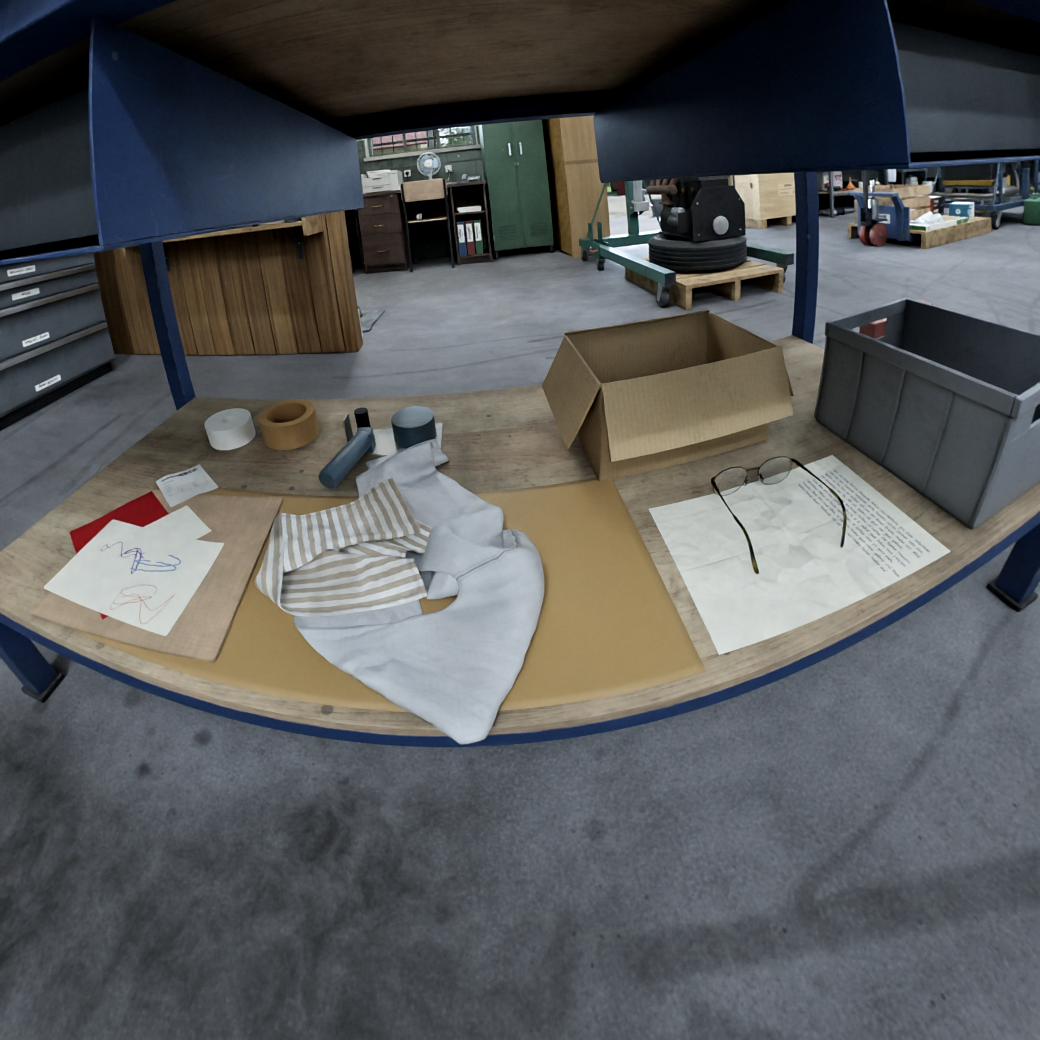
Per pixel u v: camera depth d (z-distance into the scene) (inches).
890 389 13.13
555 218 158.31
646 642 9.45
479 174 170.09
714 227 73.55
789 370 25.10
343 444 25.59
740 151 12.98
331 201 23.06
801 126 9.64
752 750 7.73
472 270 136.53
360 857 6.13
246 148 13.64
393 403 31.22
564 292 95.23
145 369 64.82
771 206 142.76
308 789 8.69
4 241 9.44
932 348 15.16
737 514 14.12
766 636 7.99
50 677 10.33
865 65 6.82
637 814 6.78
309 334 70.61
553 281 107.62
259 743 10.58
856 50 6.98
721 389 17.67
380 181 155.68
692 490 16.65
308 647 10.56
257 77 17.31
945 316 14.37
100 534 14.57
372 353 69.35
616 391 18.28
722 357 23.86
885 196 80.02
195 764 8.81
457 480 21.03
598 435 19.17
